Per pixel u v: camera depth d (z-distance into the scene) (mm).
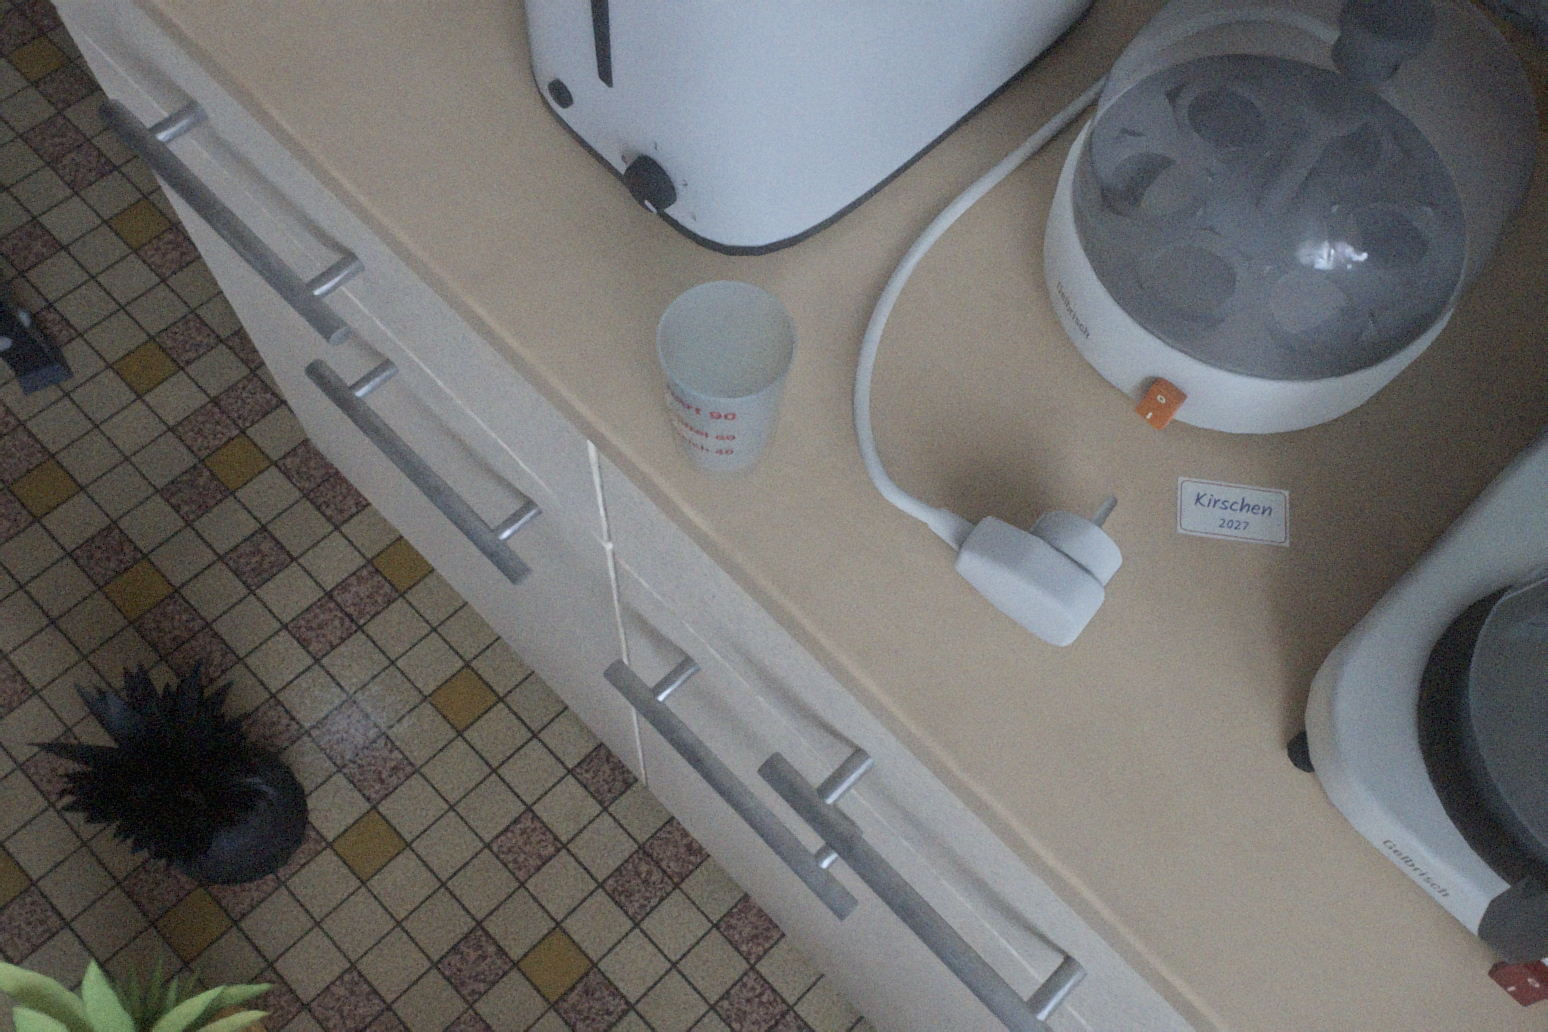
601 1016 1368
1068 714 577
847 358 635
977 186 666
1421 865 537
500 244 647
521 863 1418
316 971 1370
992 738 571
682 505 604
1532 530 583
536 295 638
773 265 651
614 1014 1369
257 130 734
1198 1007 538
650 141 603
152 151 774
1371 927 551
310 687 1474
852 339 639
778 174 593
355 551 1534
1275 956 545
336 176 657
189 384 1599
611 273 645
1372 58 502
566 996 1373
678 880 1420
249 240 756
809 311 643
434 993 1368
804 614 587
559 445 713
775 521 602
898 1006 1106
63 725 1446
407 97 675
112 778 1161
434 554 1361
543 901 1405
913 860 747
